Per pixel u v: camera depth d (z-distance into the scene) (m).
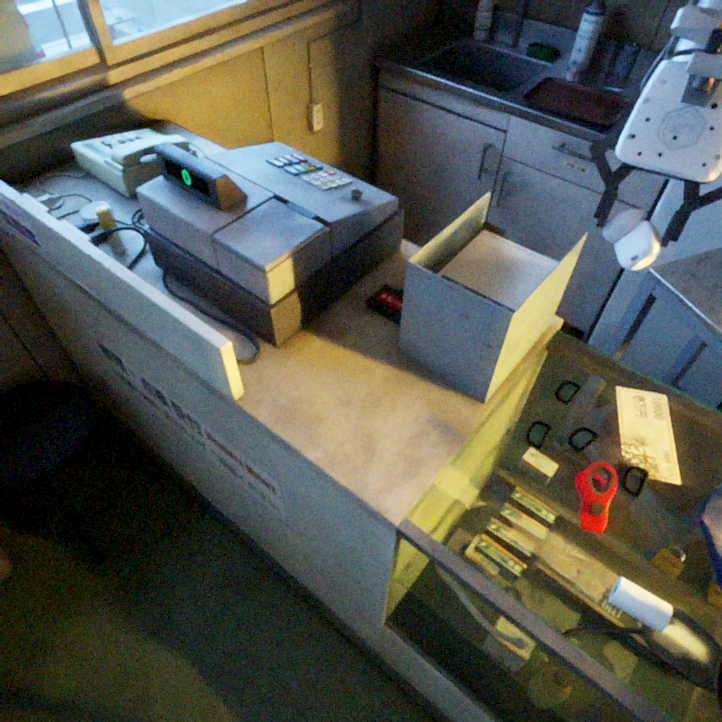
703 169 0.543
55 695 1.367
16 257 1.232
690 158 0.545
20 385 1.443
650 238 0.581
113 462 1.784
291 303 0.886
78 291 1.065
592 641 1.088
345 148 2.132
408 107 2.010
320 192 0.961
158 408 1.231
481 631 1.095
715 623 1.116
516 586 1.153
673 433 1.517
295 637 1.456
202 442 1.155
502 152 1.883
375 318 0.977
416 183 2.199
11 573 1.554
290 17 1.647
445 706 1.153
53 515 1.665
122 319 0.978
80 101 1.272
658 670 1.059
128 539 1.620
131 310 0.917
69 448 1.319
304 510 0.967
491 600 0.668
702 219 1.552
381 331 0.957
